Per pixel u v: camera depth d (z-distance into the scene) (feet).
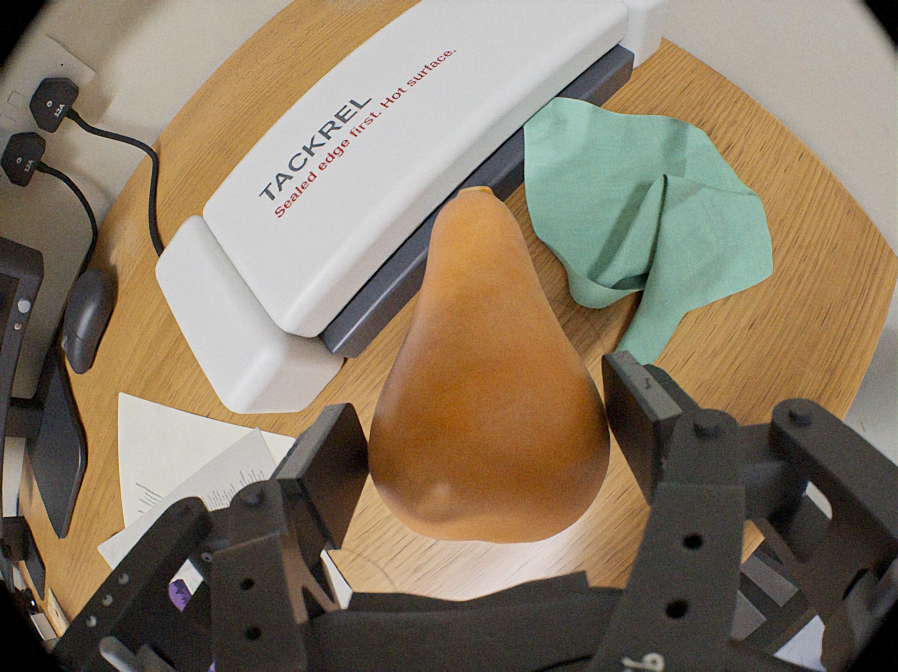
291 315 0.500
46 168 0.663
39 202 0.743
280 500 0.214
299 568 0.165
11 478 1.020
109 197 1.018
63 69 0.522
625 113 0.675
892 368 0.696
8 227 0.656
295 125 0.553
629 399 0.262
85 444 0.878
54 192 0.784
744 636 2.126
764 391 0.544
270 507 0.208
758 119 0.610
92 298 0.818
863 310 0.502
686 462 0.169
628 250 0.544
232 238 0.540
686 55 0.667
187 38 0.846
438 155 0.492
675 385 0.268
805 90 0.490
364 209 0.496
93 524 0.833
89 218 0.920
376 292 0.609
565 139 0.608
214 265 0.537
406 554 0.629
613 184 0.655
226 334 0.506
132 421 0.820
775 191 0.585
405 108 0.512
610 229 0.642
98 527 0.824
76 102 0.661
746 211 0.504
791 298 0.553
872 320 0.491
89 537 0.835
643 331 0.543
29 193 0.683
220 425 0.746
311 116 0.549
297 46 0.912
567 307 0.644
